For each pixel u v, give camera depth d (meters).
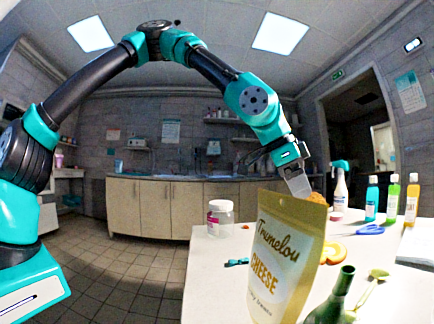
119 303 0.468
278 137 0.273
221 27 1.324
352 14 0.765
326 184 1.868
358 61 1.190
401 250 0.096
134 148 1.946
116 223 1.421
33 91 0.858
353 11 0.722
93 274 0.637
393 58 0.673
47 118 0.152
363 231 0.260
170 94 2.367
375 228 0.246
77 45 1.089
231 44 1.594
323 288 0.137
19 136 0.088
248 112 0.221
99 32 1.055
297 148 0.250
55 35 0.720
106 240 1.282
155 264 1.086
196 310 0.128
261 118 0.231
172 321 0.456
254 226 0.483
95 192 1.929
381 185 1.767
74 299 0.271
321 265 0.203
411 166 0.612
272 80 2.341
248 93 0.221
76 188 1.856
